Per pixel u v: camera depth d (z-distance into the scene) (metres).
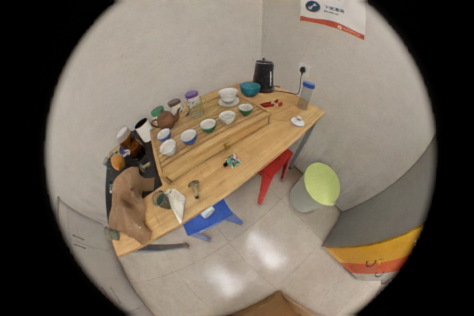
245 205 0.989
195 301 0.373
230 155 0.430
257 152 0.437
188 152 0.370
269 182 0.734
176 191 0.342
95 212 0.426
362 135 0.479
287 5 0.288
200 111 0.516
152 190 0.334
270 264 0.653
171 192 0.338
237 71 0.789
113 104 0.351
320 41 0.371
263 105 0.600
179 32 0.349
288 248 0.727
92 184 0.379
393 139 0.264
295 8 0.279
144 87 0.449
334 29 0.238
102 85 0.229
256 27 0.552
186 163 0.355
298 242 0.748
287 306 0.235
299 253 0.682
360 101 0.398
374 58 0.162
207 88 0.744
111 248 0.425
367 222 0.375
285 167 0.954
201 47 0.501
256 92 0.663
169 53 0.414
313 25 0.314
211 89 0.770
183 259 0.655
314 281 0.458
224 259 0.693
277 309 0.241
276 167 0.705
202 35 0.440
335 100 0.547
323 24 0.261
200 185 0.359
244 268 0.642
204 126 0.423
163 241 0.730
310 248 0.692
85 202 0.307
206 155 0.399
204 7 0.281
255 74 0.679
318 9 0.189
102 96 0.263
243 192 1.064
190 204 0.320
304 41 0.449
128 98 0.411
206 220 0.521
